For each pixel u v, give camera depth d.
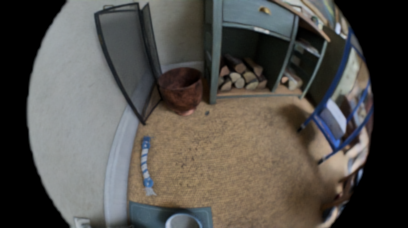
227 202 0.387
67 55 0.118
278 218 0.257
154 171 0.498
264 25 0.381
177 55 0.902
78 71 0.203
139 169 0.497
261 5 0.290
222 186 0.447
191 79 0.764
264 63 0.794
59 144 0.105
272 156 0.523
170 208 0.366
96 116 0.331
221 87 0.741
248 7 0.315
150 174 0.485
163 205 0.376
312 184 0.314
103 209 0.184
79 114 0.228
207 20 0.549
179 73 0.721
